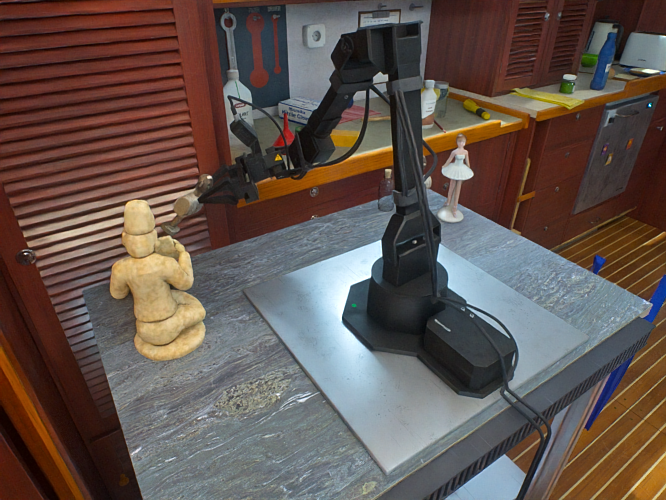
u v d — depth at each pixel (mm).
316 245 968
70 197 815
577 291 827
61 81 728
